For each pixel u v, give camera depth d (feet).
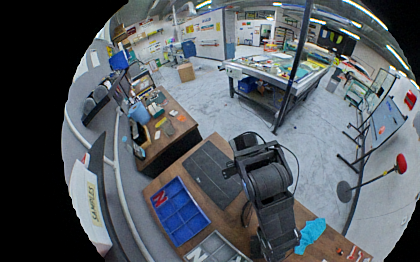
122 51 2.143
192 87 9.671
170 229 1.344
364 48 13.051
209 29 11.094
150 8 4.414
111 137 1.496
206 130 6.445
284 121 7.019
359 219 2.663
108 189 0.801
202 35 12.753
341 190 4.240
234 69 5.545
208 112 7.382
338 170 5.008
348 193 4.081
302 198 4.307
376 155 3.847
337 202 4.005
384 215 1.421
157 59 15.361
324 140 6.218
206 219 1.456
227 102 8.045
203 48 14.941
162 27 11.567
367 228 1.872
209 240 1.330
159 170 2.615
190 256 1.082
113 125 1.760
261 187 0.504
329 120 7.395
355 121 7.714
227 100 8.199
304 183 4.711
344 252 0.965
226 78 10.640
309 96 9.235
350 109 8.858
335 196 4.197
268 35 31.898
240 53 18.488
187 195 1.743
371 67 15.011
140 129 2.546
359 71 13.231
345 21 4.218
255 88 7.809
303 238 1.309
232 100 8.200
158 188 1.760
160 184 1.812
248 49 21.715
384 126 2.727
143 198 1.589
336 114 7.970
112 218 0.568
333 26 14.348
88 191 0.221
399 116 1.677
